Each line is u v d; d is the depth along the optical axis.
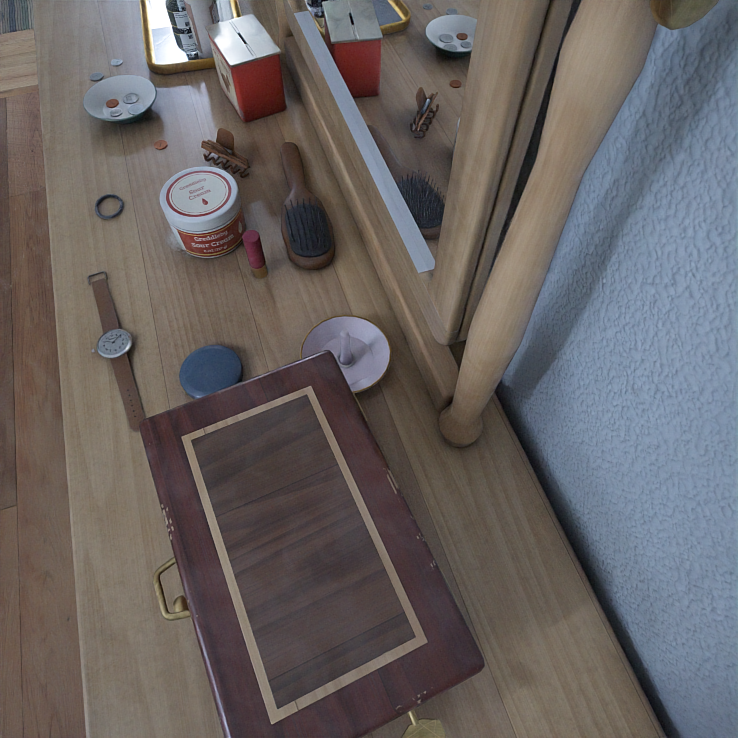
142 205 0.763
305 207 0.713
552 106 0.257
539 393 0.559
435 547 0.543
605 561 0.524
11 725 1.187
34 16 0.986
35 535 1.381
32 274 1.780
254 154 0.816
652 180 0.333
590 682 0.488
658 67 0.306
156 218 0.752
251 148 0.822
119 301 0.684
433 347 0.597
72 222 0.747
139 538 0.545
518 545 0.545
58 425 1.526
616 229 0.377
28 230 1.872
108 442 0.593
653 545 0.440
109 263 0.713
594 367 0.450
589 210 0.399
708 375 0.334
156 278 0.702
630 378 0.408
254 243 0.647
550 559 0.539
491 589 0.525
